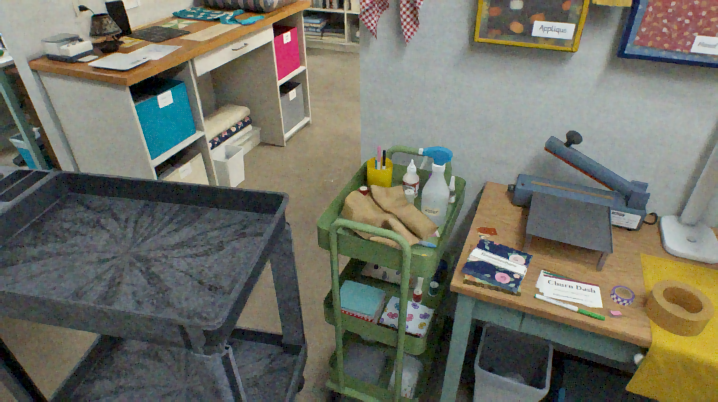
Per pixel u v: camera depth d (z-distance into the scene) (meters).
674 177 1.154
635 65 1.056
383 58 1.311
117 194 1.290
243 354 1.534
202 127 2.337
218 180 2.695
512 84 1.199
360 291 1.406
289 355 1.528
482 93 1.246
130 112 1.913
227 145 2.732
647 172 1.175
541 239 1.135
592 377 1.624
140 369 1.489
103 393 1.417
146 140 2.043
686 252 1.055
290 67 3.052
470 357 1.717
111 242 1.134
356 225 1.072
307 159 3.000
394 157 1.481
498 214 1.225
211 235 1.151
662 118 1.092
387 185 1.377
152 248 1.112
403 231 1.175
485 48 1.178
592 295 0.972
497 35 1.100
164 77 2.256
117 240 1.140
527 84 1.183
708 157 1.095
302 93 3.289
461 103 1.286
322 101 3.814
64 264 1.068
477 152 1.348
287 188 2.713
